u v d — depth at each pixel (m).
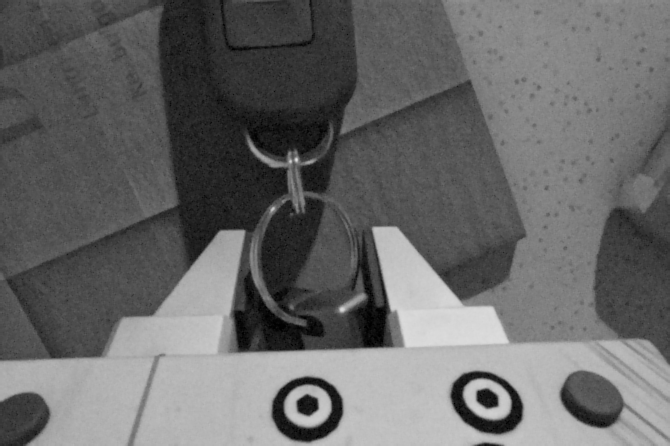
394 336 0.077
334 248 0.116
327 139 0.100
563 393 0.054
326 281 0.117
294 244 0.115
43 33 0.103
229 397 0.054
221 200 0.112
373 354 0.059
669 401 0.054
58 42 0.104
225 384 0.055
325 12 0.094
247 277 0.093
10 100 0.104
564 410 0.053
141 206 0.110
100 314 0.113
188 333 0.075
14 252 0.109
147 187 0.110
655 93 0.124
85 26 0.104
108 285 0.112
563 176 0.124
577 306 0.130
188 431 0.051
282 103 0.095
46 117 0.106
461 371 0.057
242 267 0.096
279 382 0.056
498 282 0.127
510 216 0.119
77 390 0.054
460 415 0.052
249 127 0.098
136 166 0.109
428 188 0.116
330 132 0.101
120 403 0.053
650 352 0.060
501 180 0.118
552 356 0.059
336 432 0.051
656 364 0.058
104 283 0.112
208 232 0.113
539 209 0.125
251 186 0.112
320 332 0.096
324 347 0.094
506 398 0.054
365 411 0.053
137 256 0.112
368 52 0.111
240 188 0.112
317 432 0.050
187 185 0.111
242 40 0.093
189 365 0.057
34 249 0.109
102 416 0.052
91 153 0.108
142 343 0.073
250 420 0.052
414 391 0.055
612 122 0.124
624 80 0.122
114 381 0.055
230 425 0.051
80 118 0.106
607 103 0.123
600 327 0.131
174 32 0.106
